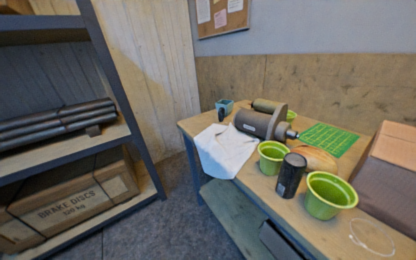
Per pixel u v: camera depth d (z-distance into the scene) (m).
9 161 0.724
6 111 0.922
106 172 0.959
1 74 0.840
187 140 0.869
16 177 0.654
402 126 0.352
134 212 1.241
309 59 0.670
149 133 1.611
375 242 0.265
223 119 0.808
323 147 0.533
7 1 0.512
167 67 1.450
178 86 1.601
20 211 0.757
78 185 0.887
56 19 0.548
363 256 0.248
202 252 0.955
